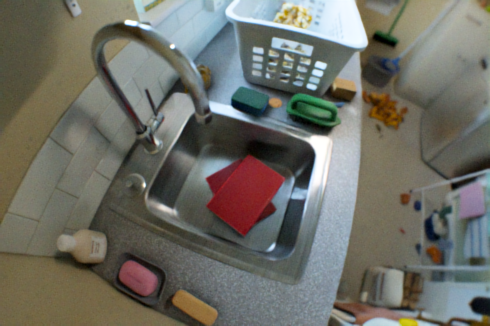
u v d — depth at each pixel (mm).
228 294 372
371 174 1485
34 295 166
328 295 371
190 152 635
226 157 697
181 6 445
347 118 580
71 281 267
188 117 558
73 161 329
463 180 1332
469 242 849
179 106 573
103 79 277
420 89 1663
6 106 173
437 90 1555
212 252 406
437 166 1453
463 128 1062
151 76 490
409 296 1007
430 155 1438
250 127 572
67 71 259
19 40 158
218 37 743
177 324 325
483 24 835
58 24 204
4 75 156
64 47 233
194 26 582
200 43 667
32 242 250
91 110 339
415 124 1757
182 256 402
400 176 1485
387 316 489
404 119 1774
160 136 527
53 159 279
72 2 203
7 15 129
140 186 456
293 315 353
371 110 1724
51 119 259
